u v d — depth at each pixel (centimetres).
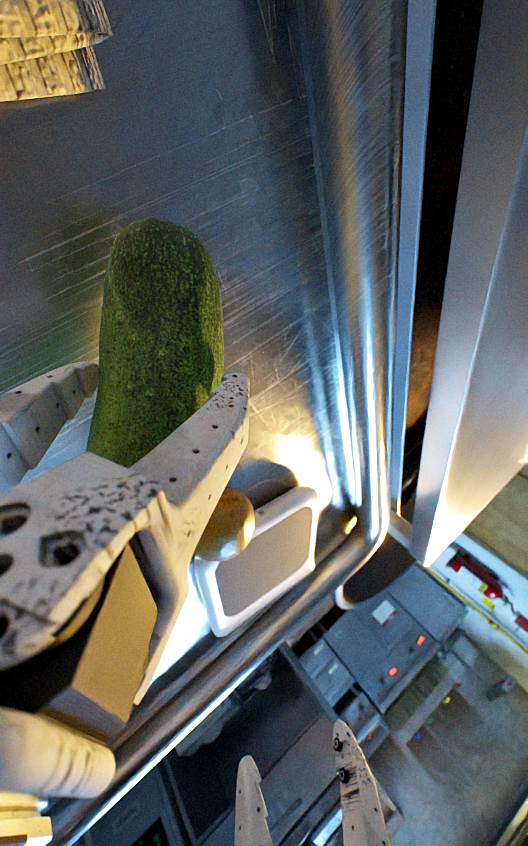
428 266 43.0
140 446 10.0
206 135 14.1
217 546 22.2
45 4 9.0
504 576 257.1
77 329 14.8
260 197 16.7
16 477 8.9
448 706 348.0
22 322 13.6
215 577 27.5
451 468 32.5
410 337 30.3
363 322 20.8
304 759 129.3
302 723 175.1
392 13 12.2
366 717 301.1
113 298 10.1
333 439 31.6
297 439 28.3
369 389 24.6
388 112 14.1
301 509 30.2
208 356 10.7
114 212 13.6
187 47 12.4
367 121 14.1
